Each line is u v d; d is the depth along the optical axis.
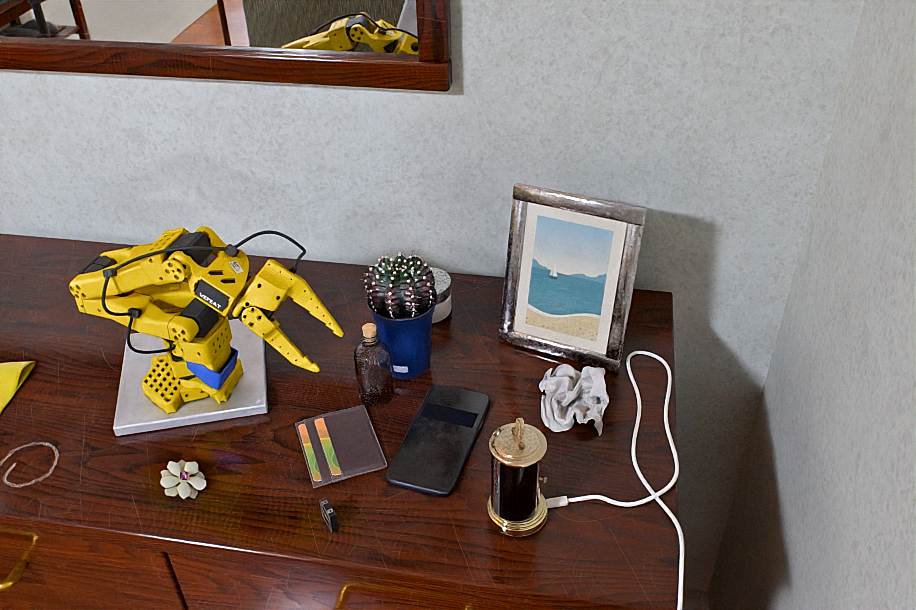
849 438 0.813
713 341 1.193
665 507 0.840
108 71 1.066
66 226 1.270
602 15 0.948
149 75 1.061
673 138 1.022
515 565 0.797
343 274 1.169
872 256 0.795
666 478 0.876
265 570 0.850
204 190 1.187
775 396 1.145
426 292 0.934
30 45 1.065
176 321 0.861
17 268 1.195
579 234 0.955
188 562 0.866
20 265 1.200
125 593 0.927
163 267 0.810
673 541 0.815
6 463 0.906
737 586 1.273
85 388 0.997
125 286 0.848
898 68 0.767
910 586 0.632
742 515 1.289
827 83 0.950
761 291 1.130
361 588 0.840
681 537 0.801
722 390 1.244
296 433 0.936
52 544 0.893
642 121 1.015
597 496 0.850
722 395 1.249
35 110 1.154
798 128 0.987
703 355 1.211
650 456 0.900
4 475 0.893
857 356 0.813
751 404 1.250
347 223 1.179
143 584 0.909
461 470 0.883
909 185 0.714
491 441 0.783
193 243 0.823
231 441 0.928
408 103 1.054
